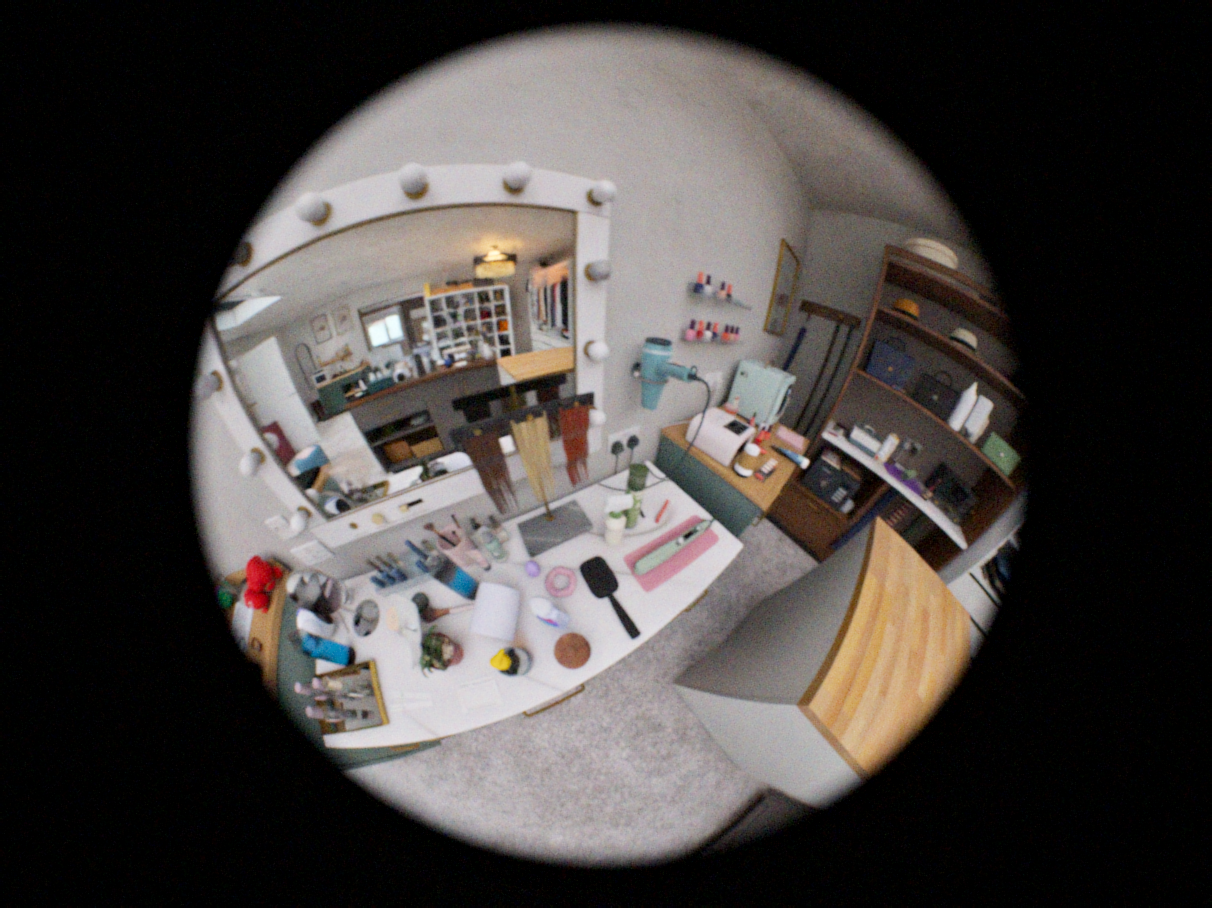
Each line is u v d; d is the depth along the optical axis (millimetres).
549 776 288
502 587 389
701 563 551
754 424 954
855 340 846
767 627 586
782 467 695
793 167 378
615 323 523
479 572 489
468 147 128
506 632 327
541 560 545
